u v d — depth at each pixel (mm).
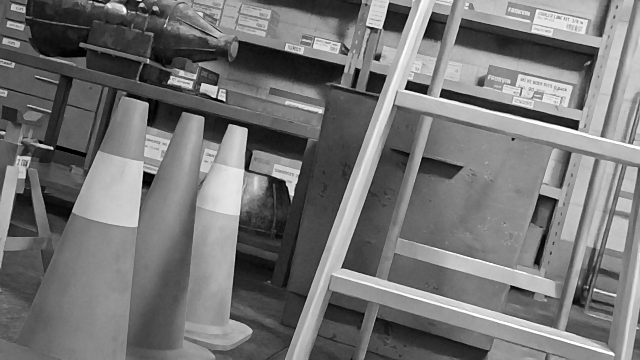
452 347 2155
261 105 2931
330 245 1286
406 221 2150
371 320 1924
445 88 4525
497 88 4516
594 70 4369
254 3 5253
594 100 4364
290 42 5197
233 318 2182
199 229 1915
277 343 2039
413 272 2147
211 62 5301
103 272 1324
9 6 5090
